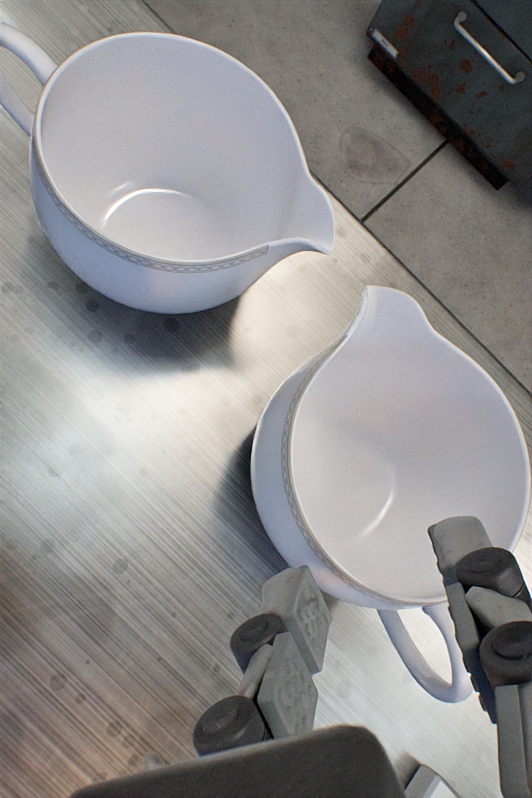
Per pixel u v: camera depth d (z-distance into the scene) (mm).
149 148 243
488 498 215
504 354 1398
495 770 233
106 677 201
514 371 1393
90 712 197
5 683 192
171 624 212
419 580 210
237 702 109
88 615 205
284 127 207
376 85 1505
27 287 229
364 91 1487
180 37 198
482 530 135
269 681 113
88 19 270
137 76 215
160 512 221
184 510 224
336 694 223
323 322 264
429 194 1461
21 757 188
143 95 225
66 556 208
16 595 200
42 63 183
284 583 145
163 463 226
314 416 243
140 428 227
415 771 224
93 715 197
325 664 225
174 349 240
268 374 250
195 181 253
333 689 223
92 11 271
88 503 215
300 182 202
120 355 233
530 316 1454
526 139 1320
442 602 173
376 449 250
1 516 205
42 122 188
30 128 216
